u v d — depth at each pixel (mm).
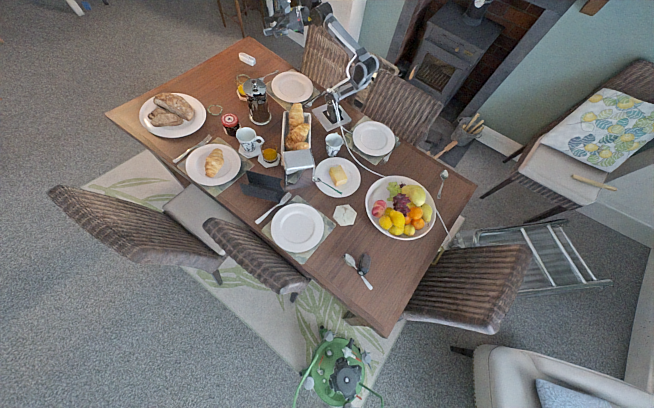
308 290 1770
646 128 1652
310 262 1099
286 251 1103
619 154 1719
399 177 1261
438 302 1186
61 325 1576
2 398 1451
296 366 1588
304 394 1544
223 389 1516
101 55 2410
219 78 1473
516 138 2346
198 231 1368
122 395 1475
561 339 1850
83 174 1948
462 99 2709
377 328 1024
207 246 1407
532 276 1817
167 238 1147
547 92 2010
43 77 2242
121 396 1474
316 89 1525
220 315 1657
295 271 1322
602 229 2249
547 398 1200
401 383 1622
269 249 1358
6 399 1450
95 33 2500
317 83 1553
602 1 1539
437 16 2109
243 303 1694
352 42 1061
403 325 1752
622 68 1756
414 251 1175
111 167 1992
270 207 1185
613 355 1853
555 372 1283
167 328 1605
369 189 1208
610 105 1683
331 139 1312
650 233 2143
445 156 2405
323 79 1674
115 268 1713
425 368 1671
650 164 1846
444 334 1765
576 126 1747
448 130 2543
